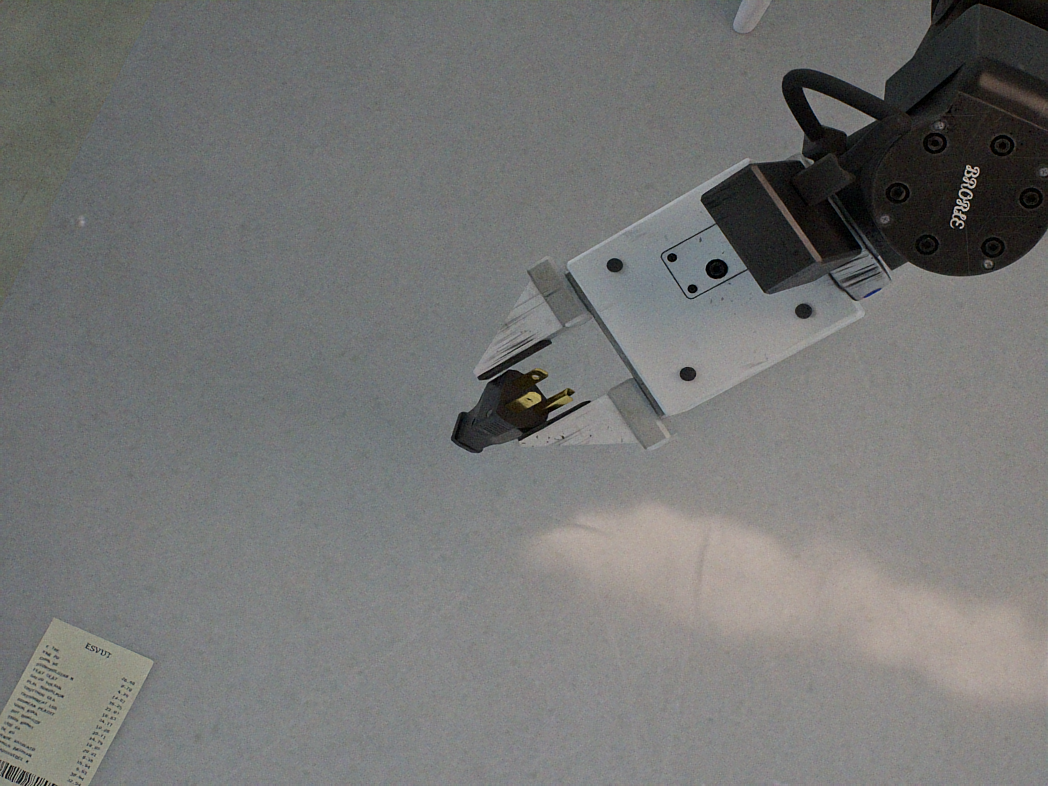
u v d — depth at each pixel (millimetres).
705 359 520
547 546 787
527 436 559
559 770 758
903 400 820
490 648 771
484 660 770
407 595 776
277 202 826
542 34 863
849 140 502
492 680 767
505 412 552
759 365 515
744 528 796
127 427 788
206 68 844
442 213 830
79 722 747
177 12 852
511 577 781
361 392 801
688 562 789
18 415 786
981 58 422
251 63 846
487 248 827
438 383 805
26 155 1763
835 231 453
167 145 830
